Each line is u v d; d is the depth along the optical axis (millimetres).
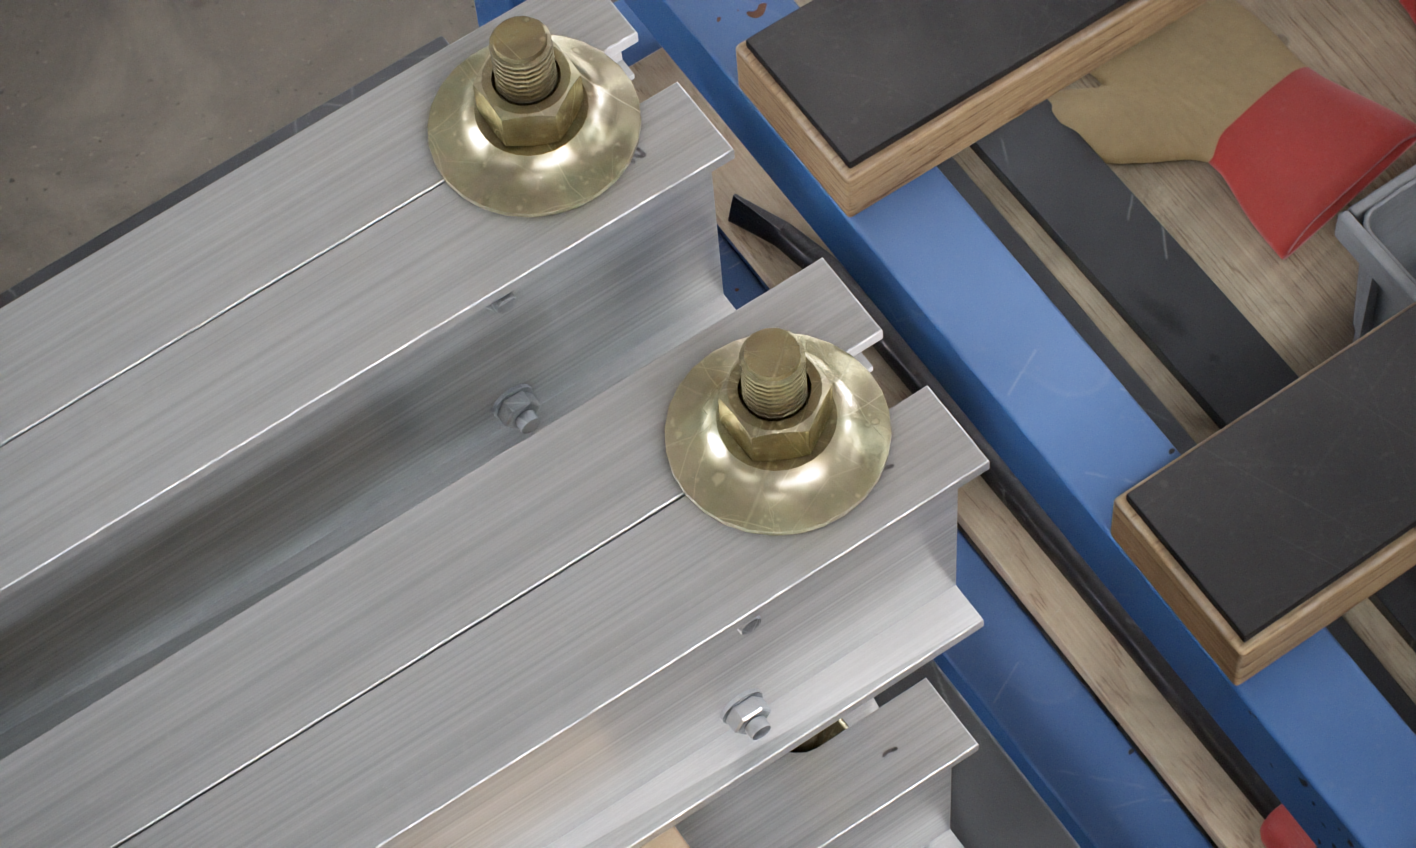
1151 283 1941
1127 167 1993
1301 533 1481
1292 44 2027
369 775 1063
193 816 1060
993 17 1615
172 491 1116
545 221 1152
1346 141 1967
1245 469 1497
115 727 1075
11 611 1146
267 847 1054
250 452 1160
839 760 1294
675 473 1102
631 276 1220
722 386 1109
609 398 1120
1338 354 1528
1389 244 1889
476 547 1098
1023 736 1845
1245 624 1463
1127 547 1518
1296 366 1926
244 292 1146
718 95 1685
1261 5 2041
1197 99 1988
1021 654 1868
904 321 1622
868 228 1612
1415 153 1987
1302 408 1510
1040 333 1581
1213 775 1815
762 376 1061
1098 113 1989
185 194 1619
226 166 1625
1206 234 1969
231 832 1057
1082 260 1951
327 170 1167
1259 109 1981
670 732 1160
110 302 1148
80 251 1607
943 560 1185
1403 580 1847
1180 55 2003
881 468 1099
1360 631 1849
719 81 1672
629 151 1159
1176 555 1481
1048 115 1997
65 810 1063
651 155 1162
